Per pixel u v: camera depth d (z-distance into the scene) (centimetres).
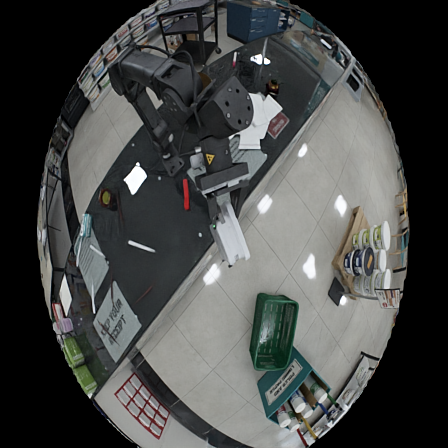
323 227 165.1
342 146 180.0
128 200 63.6
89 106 198.8
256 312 152.0
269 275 159.2
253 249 162.5
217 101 18.7
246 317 154.2
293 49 79.0
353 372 135.6
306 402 90.5
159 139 49.3
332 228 164.9
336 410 101.6
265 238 163.9
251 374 145.6
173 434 101.9
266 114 67.2
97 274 59.3
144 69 20.8
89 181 174.3
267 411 95.6
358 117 192.3
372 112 203.1
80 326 55.1
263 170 64.9
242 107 20.7
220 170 28.7
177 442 93.0
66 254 160.6
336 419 85.3
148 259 60.5
